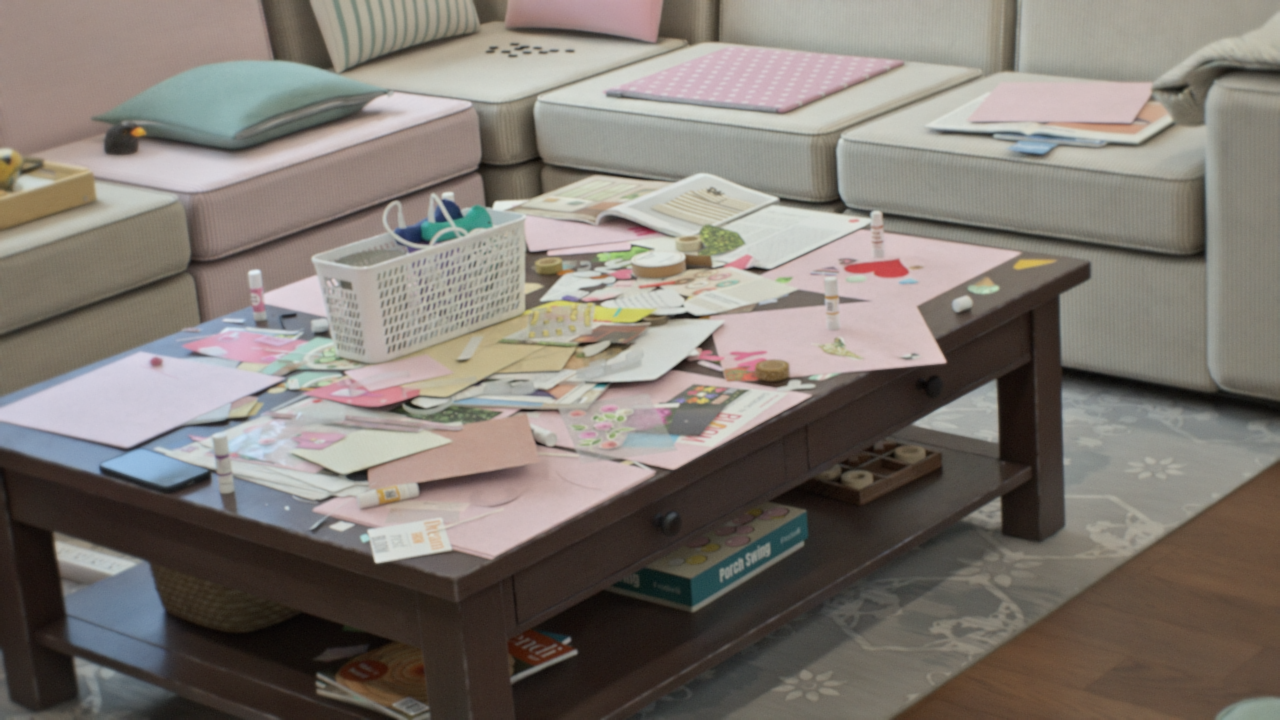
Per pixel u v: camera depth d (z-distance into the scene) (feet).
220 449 10.878
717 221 14.223
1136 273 14.942
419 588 10.053
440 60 18.930
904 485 13.184
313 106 17.042
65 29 17.535
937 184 15.615
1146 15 16.731
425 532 10.330
